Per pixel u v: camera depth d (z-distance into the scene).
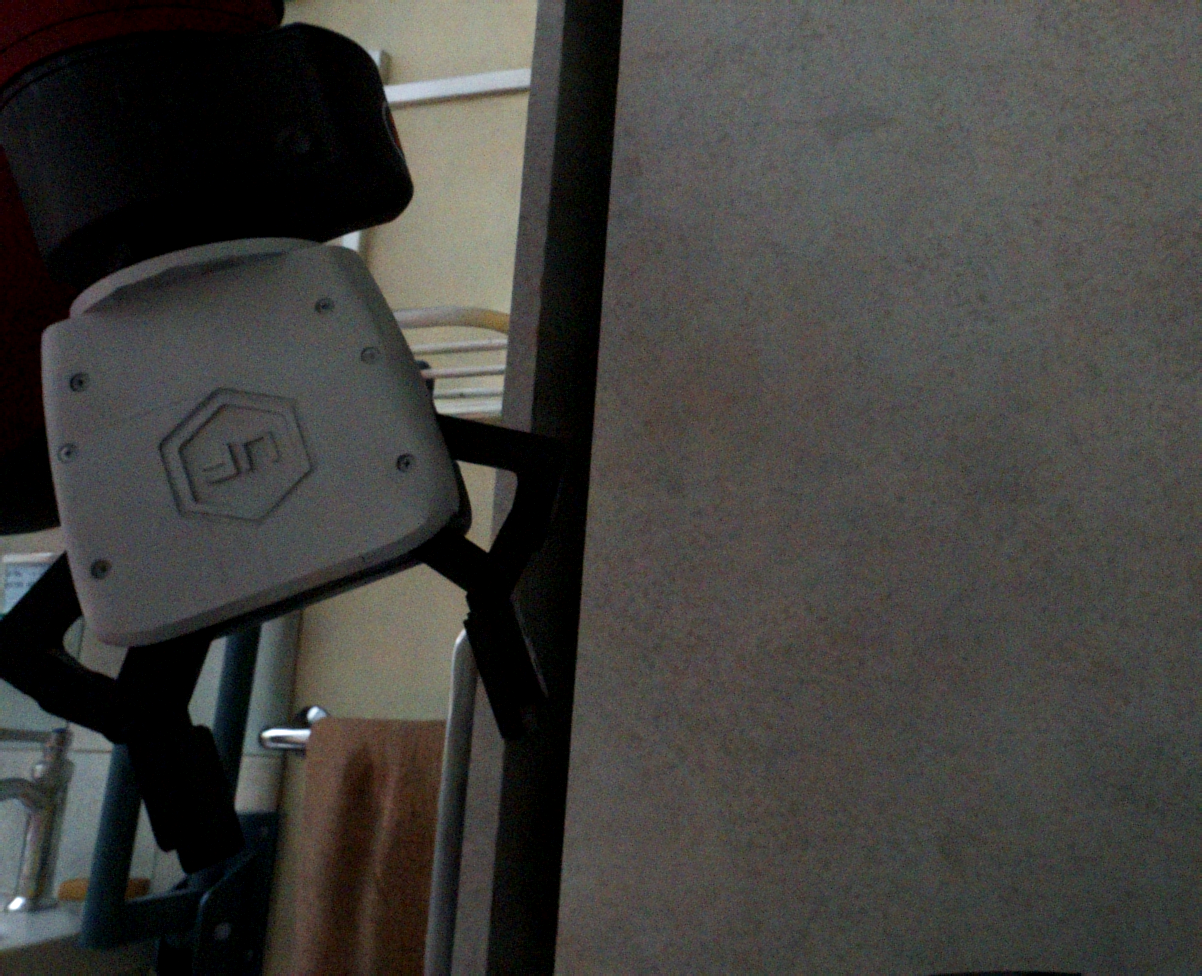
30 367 0.568
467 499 0.421
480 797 0.588
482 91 1.510
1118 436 0.546
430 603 1.390
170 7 0.388
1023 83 0.593
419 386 0.398
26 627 0.369
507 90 1.505
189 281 0.380
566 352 0.657
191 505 0.365
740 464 0.588
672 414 0.603
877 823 0.536
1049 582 0.540
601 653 0.586
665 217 0.628
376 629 1.400
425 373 1.103
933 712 0.540
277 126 0.393
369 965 1.191
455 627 1.376
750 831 0.549
